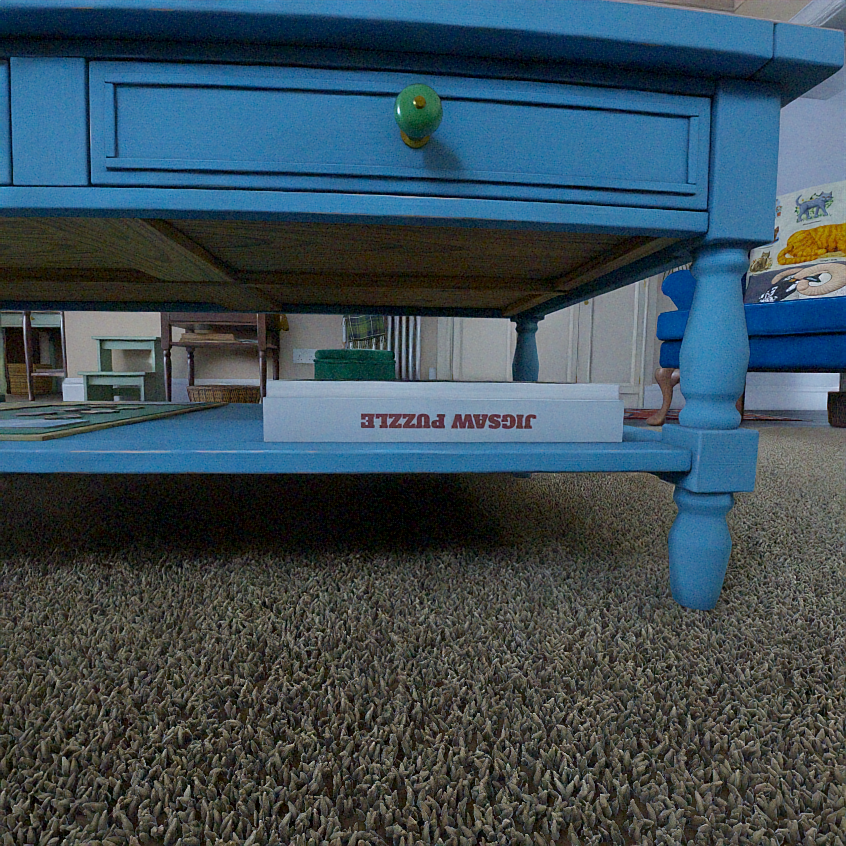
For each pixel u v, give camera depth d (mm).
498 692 285
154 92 300
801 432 1671
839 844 178
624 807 204
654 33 297
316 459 336
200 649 321
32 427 394
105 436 392
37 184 301
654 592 416
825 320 1373
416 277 585
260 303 744
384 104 313
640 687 284
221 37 296
